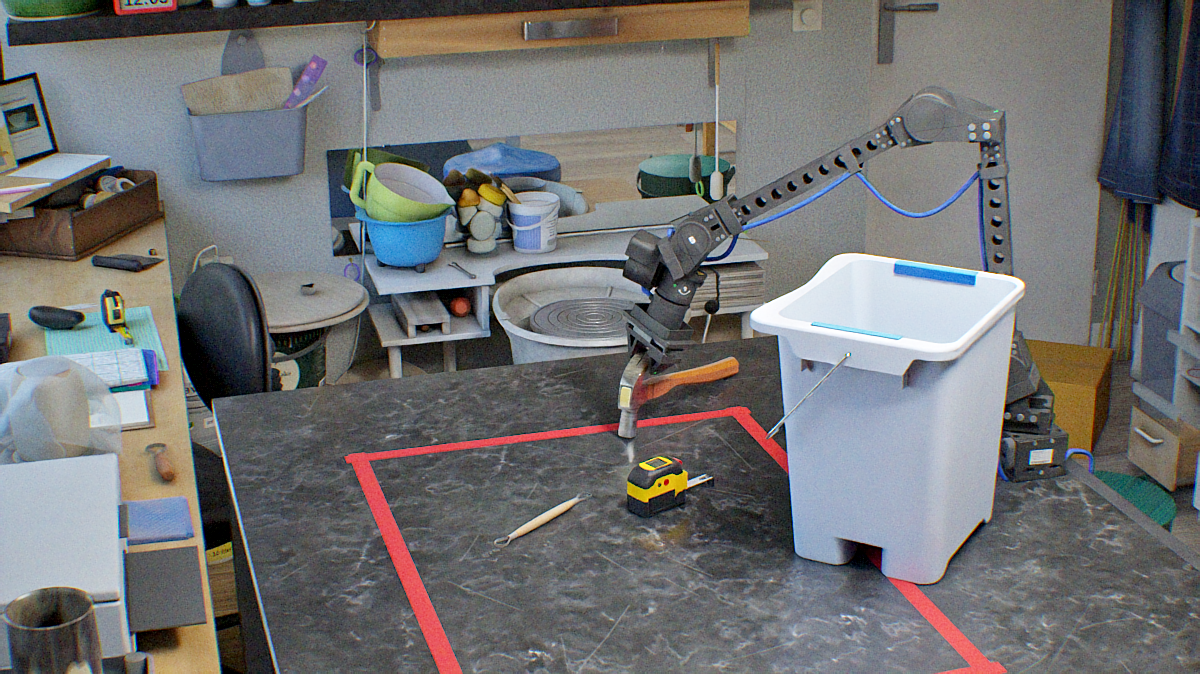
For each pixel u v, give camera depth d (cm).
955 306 247.0
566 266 472.6
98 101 428.2
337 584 234.8
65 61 423.2
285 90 432.9
